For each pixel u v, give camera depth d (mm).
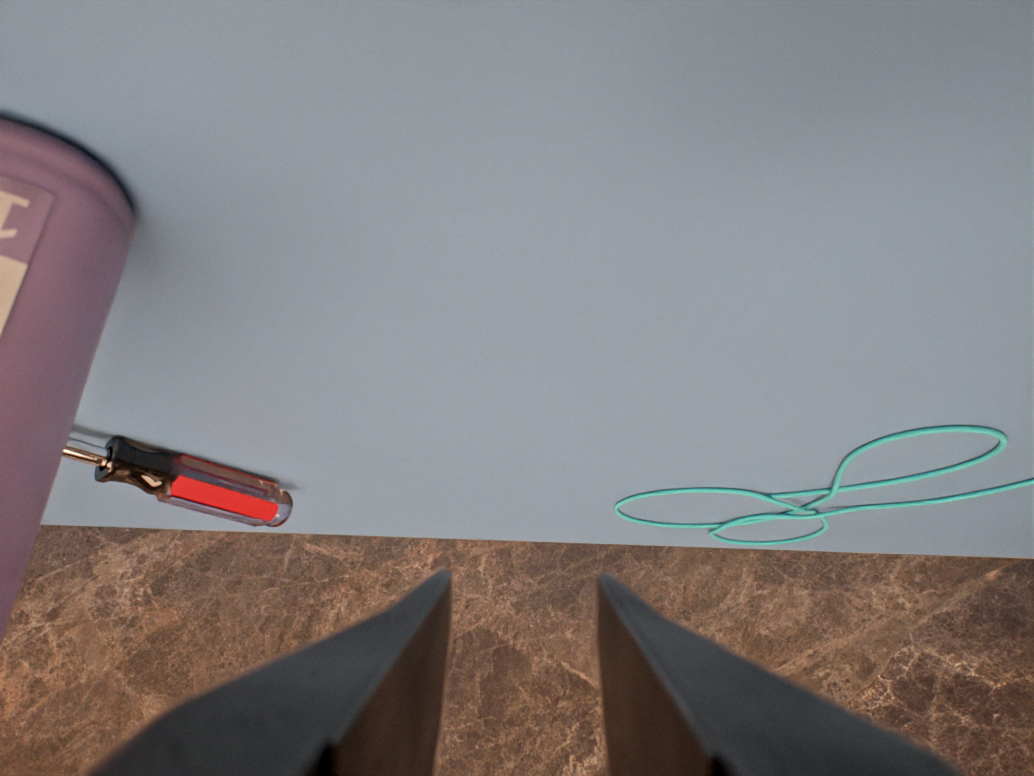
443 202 214
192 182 210
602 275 247
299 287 263
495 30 158
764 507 520
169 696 624
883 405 340
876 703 598
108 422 410
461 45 162
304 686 76
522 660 624
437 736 116
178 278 261
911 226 215
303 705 71
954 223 213
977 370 301
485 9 153
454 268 247
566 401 352
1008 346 281
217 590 662
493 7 153
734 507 524
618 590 119
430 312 276
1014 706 592
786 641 622
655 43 159
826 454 408
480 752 595
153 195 217
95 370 342
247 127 189
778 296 254
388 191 210
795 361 301
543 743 595
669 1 150
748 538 617
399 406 368
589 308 268
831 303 257
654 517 562
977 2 147
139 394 368
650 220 217
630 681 98
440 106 179
